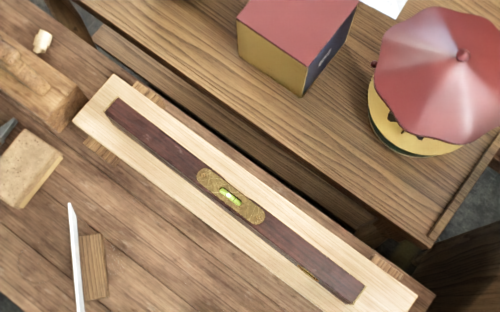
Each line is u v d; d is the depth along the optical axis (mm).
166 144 767
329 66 1003
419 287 833
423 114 787
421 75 785
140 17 1024
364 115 981
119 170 873
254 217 745
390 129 912
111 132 830
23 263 838
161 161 814
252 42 915
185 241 847
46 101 830
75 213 857
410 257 1675
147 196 864
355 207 1508
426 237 919
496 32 830
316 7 880
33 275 834
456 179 955
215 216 804
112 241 847
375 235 1199
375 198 946
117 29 1022
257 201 810
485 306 849
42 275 834
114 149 824
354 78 998
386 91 806
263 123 964
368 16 1027
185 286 831
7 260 839
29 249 843
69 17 1426
